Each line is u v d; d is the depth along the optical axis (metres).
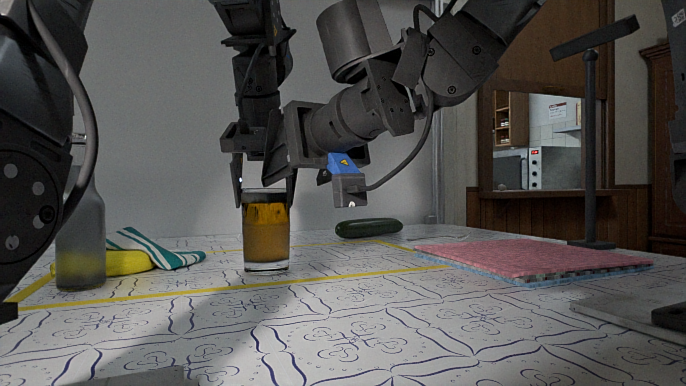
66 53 0.189
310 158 0.433
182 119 1.029
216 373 0.277
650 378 0.263
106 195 0.968
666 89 2.709
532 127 4.460
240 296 0.469
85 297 0.472
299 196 1.146
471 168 2.338
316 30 1.161
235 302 0.445
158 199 1.010
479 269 0.573
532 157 3.691
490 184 2.326
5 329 0.367
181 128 1.029
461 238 0.895
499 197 2.224
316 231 1.119
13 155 0.152
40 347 0.325
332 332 0.351
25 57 0.167
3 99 0.156
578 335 0.339
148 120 1.000
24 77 0.165
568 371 0.274
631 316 0.357
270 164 0.496
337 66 0.382
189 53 1.034
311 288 0.502
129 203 0.986
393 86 0.381
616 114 2.772
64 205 0.185
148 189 1.002
